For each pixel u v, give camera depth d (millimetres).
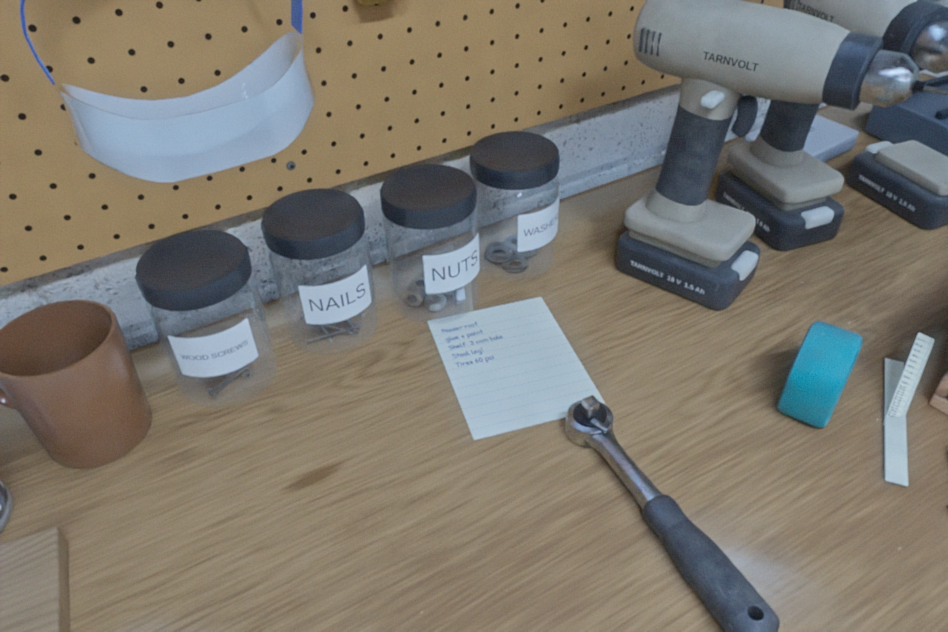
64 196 516
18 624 419
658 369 589
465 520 486
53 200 513
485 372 590
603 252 713
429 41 595
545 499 497
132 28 480
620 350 607
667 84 762
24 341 516
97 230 540
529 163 621
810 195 682
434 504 496
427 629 430
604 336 621
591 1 656
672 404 560
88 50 474
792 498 492
